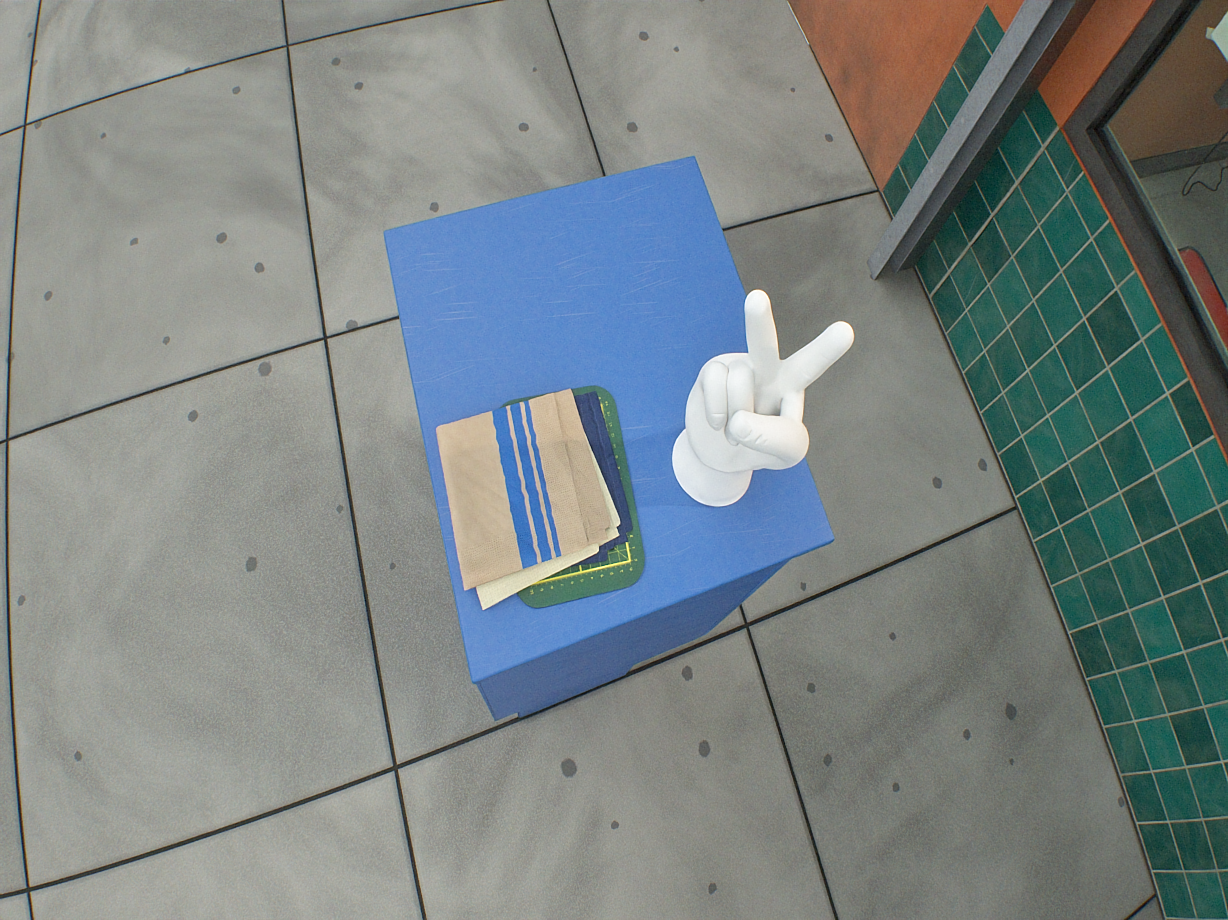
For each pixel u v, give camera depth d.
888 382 1.942
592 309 0.751
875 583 1.747
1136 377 1.426
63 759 1.394
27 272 1.749
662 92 2.191
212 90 2.007
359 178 1.958
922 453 1.883
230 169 1.922
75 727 1.419
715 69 2.252
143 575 1.544
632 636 0.828
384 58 2.112
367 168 1.972
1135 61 1.271
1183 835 1.467
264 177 1.925
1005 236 1.716
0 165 1.848
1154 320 1.356
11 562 1.509
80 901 1.309
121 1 2.093
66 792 1.373
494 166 2.023
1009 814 1.596
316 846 1.415
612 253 0.777
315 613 1.568
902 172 2.048
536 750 1.531
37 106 1.928
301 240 1.873
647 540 0.675
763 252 2.035
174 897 1.343
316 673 1.527
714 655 1.643
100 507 1.579
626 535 0.670
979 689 1.688
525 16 2.234
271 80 2.040
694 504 0.692
